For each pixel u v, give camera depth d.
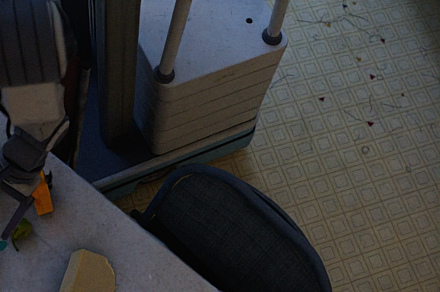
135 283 1.216
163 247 1.253
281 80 2.318
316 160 2.208
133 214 1.416
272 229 1.289
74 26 1.793
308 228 2.100
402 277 2.084
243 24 1.628
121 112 1.701
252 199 1.256
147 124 1.782
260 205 1.253
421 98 2.386
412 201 2.204
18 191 1.029
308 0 2.488
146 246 1.248
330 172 2.198
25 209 1.059
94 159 1.839
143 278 1.222
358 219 2.143
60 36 0.672
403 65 2.434
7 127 0.985
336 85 2.348
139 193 2.055
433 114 2.365
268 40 1.613
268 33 1.597
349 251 2.091
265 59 1.629
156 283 1.222
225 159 2.153
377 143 2.275
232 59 1.580
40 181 1.052
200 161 2.043
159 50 1.556
